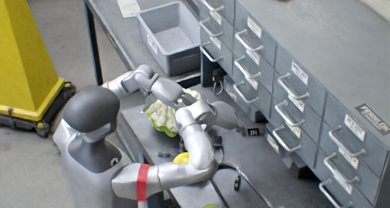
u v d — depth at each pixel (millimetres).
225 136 2050
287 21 1684
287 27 1665
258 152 1997
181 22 2598
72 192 1810
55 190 3054
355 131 1432
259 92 1816
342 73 1526
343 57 1571
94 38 2984
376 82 1501
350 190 1537
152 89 1893
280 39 1627
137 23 2659
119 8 2740
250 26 1728
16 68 3090
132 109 2148
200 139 1634
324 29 1656
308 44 1611
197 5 2674
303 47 1602
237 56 1871
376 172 1415
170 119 1971
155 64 2460
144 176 1616
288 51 1592
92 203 1734
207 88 2221
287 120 1636
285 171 1939
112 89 1924
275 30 1656
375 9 1725
